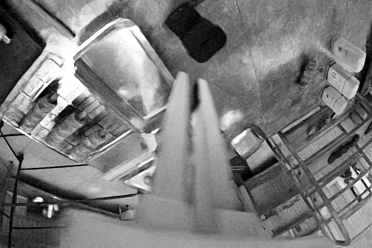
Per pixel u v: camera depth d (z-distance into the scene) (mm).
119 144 617
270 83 659
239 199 3960
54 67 366
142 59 438
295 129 1037
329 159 1025
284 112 840
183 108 101
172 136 80
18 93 345
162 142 83
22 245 1108
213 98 622
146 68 459
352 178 4037
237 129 804
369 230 2376
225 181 73
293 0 430
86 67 387
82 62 378
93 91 386
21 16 254
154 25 389
